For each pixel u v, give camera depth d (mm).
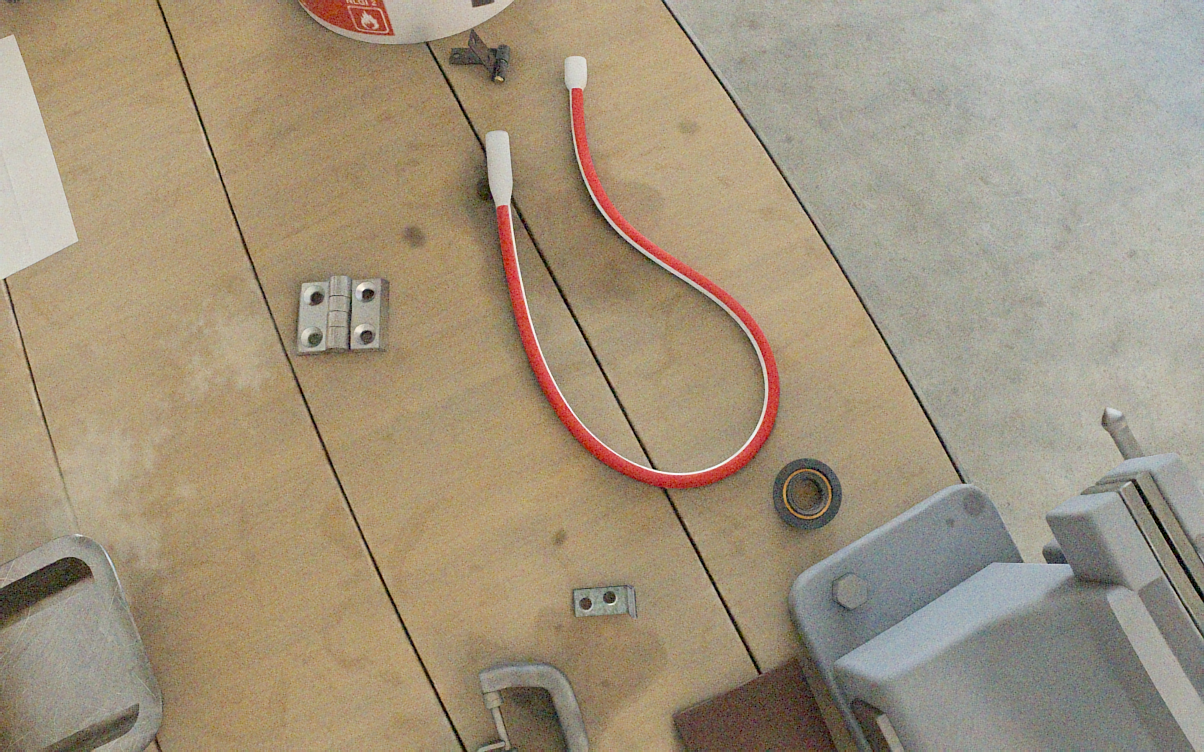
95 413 363
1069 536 250
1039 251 1306
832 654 330
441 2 384
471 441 364
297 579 347
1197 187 1348
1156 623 227
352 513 359
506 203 380
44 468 356
